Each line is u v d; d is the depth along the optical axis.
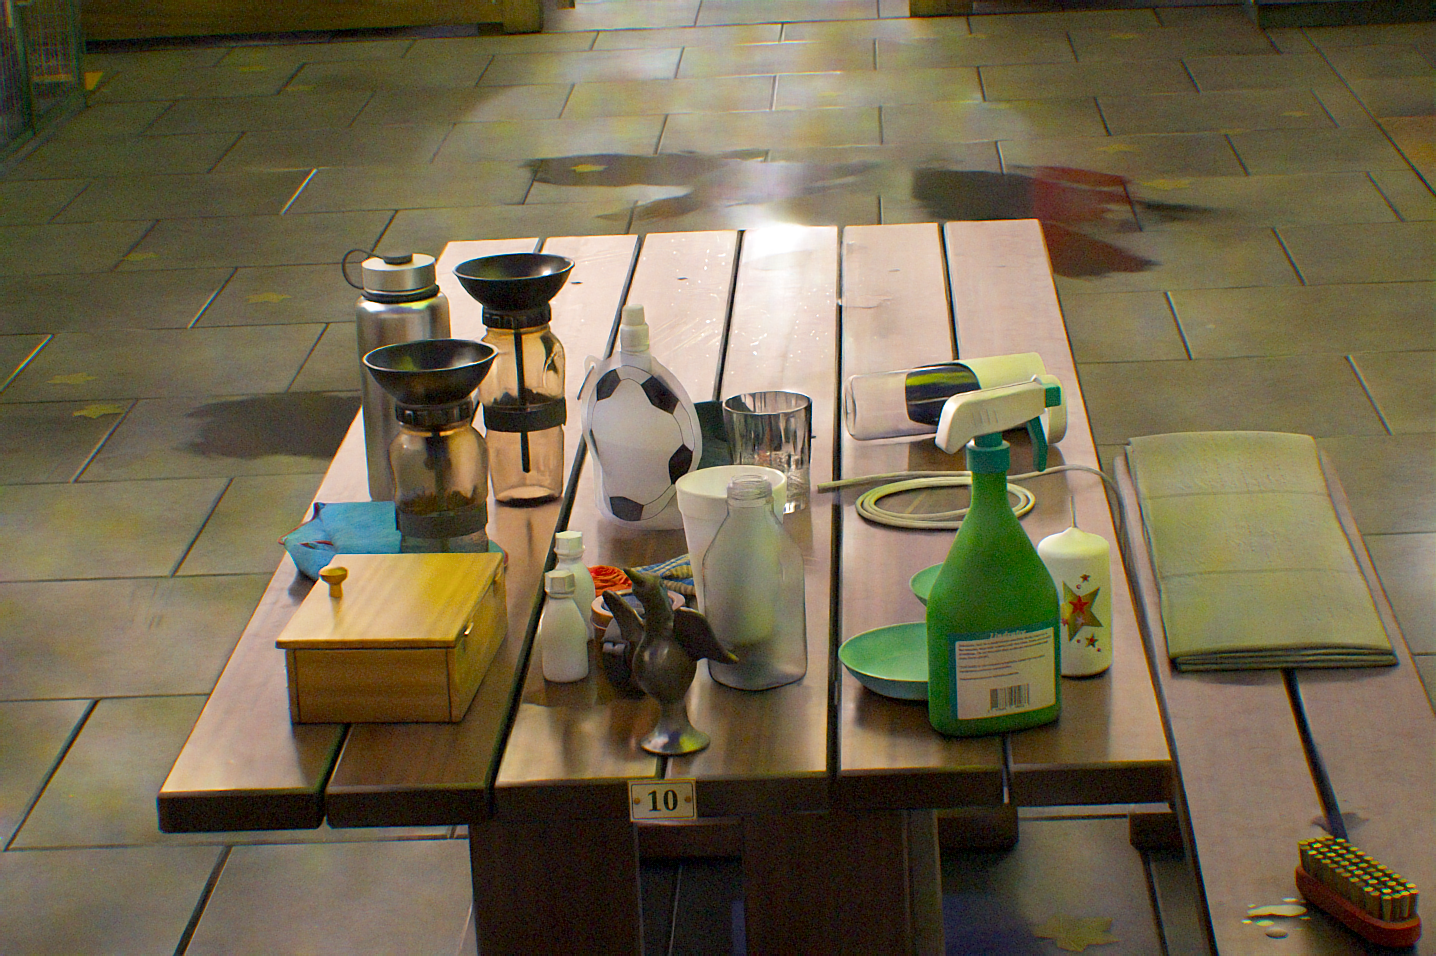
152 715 5.121
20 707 5.184
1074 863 4.414
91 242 8.464
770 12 11.526
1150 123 9.304
